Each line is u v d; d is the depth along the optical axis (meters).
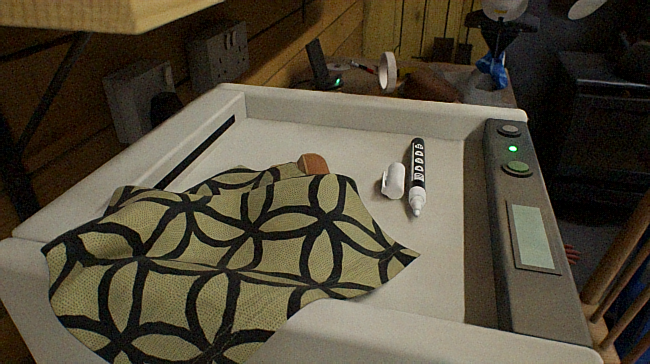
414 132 0.524
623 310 1.207
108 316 0.269
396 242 0.353
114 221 0.275
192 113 0.491
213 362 0.259
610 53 1.694
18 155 0.409
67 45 0.473
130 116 0.542
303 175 0.382
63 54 0.469
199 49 0.682
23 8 0.187
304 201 0.338
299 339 0.248
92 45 0.506
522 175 0.379
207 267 0.289
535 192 0.361
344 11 1.738
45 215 0.329
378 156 0.478
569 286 0.271
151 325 0.263
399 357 0.234
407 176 0.443
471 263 0.334
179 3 0.204
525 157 0.411
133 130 0.552
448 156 0.478
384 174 0.423
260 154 0.483
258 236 0.331
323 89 1.048
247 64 0.825
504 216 0.333
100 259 0.274
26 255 0.291
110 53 0.536
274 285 0.265
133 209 0.290
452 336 0.235
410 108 0.511
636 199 1.696
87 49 0.500
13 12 0.189
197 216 0.332
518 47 1.984
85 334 0.266
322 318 0.246
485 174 0.434
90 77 0.510
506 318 0.259
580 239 1.769
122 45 0.554
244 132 0.530
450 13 2.012
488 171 0.416
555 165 1.698
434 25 2.056
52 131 0.468
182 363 0.265
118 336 0.270
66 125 0.485
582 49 1.924
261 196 0.356
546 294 0.266
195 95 0.737
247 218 0.350
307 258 0.307
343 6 1.691
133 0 0.174
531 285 0.272
